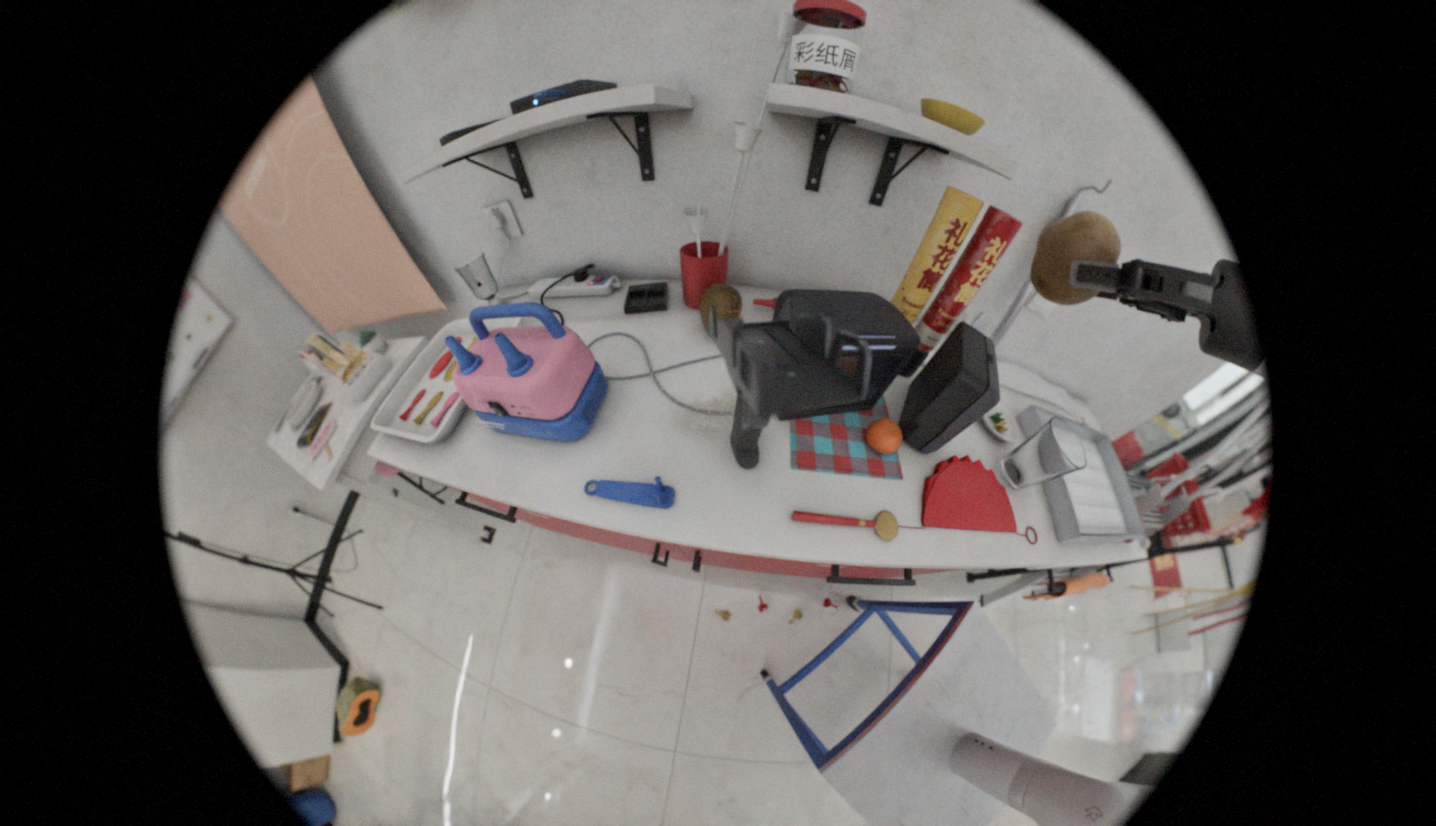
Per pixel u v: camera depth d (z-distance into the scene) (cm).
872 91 19.5
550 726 68.0
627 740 68.6
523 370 25.7
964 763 22.8
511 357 24.4
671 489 31.7
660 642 87.2
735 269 52.6
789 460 34.8
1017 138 16.2
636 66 20.1
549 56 16.6
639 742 68.5
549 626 87.0
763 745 68.9
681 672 82.2
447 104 18.5
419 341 57.7
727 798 58.4
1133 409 44.7
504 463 33.7
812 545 29.6
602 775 60.6
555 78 20.1
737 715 74.8
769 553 29.2
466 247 47.6
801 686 79.5
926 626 87.3
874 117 15.2
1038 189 20.7
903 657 82.1
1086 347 39.4
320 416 42.9
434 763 49.0
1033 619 81.6
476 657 76.8
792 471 34.1
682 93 21.1
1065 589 32.9
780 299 29.5
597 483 32.1
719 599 95.5
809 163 31.8
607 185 38.1
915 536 29.9
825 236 42.7
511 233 45.3
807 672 67.1
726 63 19.7
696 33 15.9
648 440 35.9
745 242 46.9
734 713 75.1
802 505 31.9
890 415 38.9
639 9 12.3
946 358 29.2
